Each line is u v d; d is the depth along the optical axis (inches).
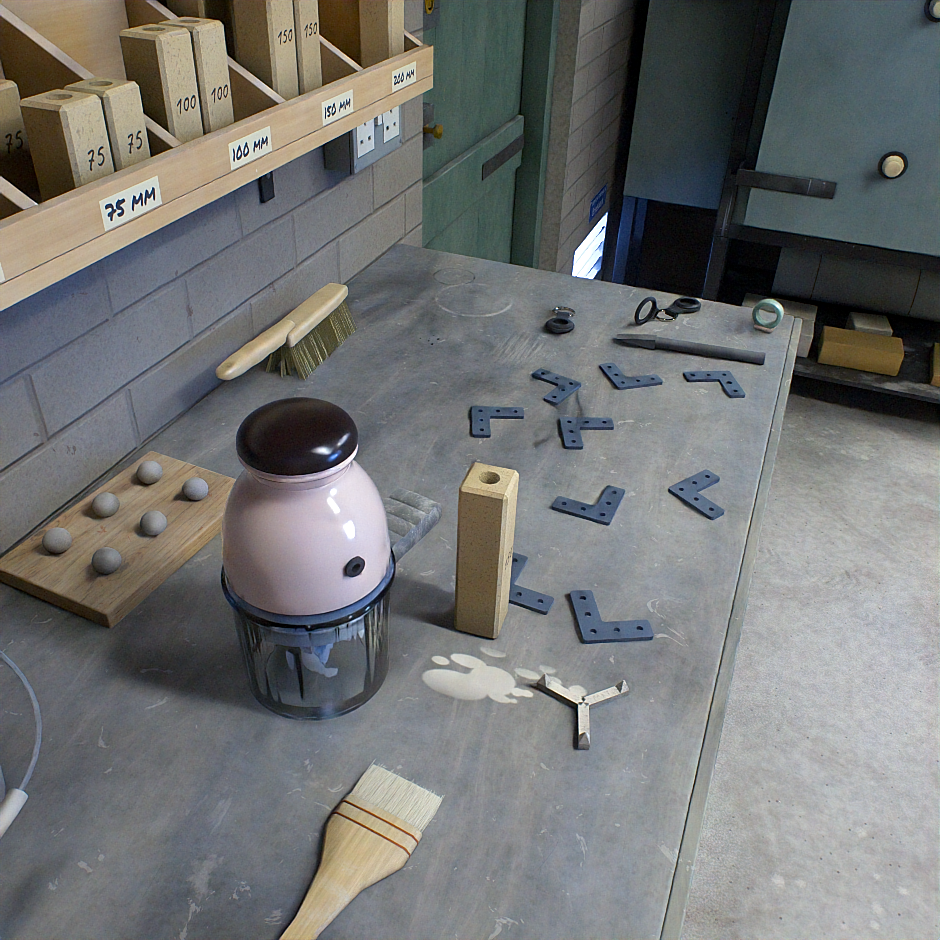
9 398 30.41
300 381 42.43
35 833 23.17
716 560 32.92
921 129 83.50
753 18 95.95
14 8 26.32
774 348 46.91
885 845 62.94
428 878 22.56
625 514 34.97
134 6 30.18
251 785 24.56
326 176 46.74
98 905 21.69
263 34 29.88
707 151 104.87
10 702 26.56
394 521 32.54
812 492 97.04
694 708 27.27
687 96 102.48
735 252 130.94
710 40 98.57
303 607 23.35
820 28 82.16
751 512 35.41
